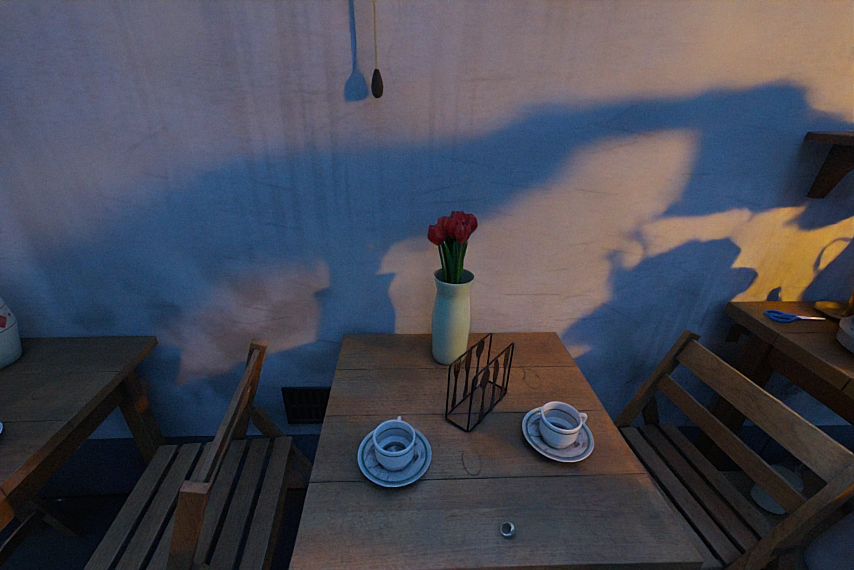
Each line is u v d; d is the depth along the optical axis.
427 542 0.591
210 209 0.944
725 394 0.909
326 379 1.208
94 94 0.820
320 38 0.787
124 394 1.046
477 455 0.736
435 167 0.918
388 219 0.974
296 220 0.966
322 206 0.952
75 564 1.223
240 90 0.826
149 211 0.941
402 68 0.818
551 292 1.091
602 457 0.734
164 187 0.915
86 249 0.980
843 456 0.707
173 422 1.270
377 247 1.008
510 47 0.807
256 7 0.760
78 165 0.886
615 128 0.891
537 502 0.652
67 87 0.813
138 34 0.774
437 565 0.563
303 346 1.146
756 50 0.828
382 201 0.952
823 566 0.991
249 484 0.964
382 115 0.860
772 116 0.892
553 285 1.080
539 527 0.614
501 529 0.610
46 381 0.907
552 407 0.779
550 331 1.154
